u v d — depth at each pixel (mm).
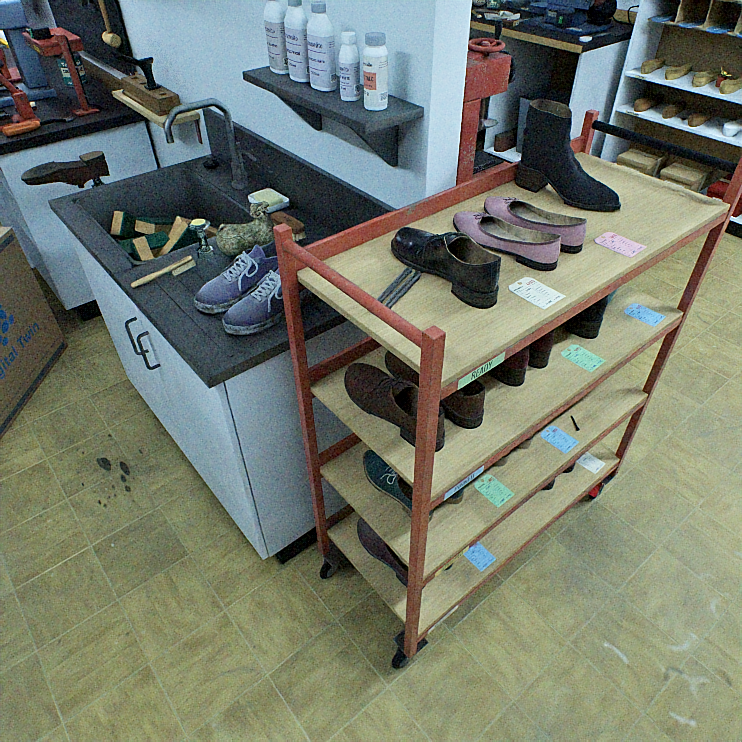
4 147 2214
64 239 2551
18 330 2338
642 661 1624
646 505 2006
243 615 1734
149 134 2596
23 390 2383
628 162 3647
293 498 1677
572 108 3432
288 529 1748
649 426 2277
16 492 2076
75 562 1870
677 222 1239
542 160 1301
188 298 1432
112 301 1834
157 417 2191
